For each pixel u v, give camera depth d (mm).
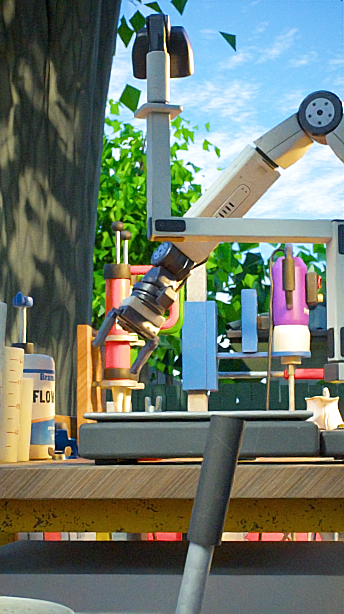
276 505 1397
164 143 1773
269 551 1765
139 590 1463
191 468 1357
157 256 2059
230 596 1451
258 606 1446
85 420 2834
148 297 2017
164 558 1668
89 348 2873
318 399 2304
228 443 1190
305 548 1812
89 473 1368
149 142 1778
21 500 1429
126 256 3059
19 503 1428
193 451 1422
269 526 1395
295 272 3329
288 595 1444
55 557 1694
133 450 1427
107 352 2892
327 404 2315
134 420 1450
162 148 1771
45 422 1974
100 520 1416
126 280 2907
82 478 1368
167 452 1424
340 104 1966
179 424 1428
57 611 1136
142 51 1828
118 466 1382
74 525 1419
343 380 1759
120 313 2020
